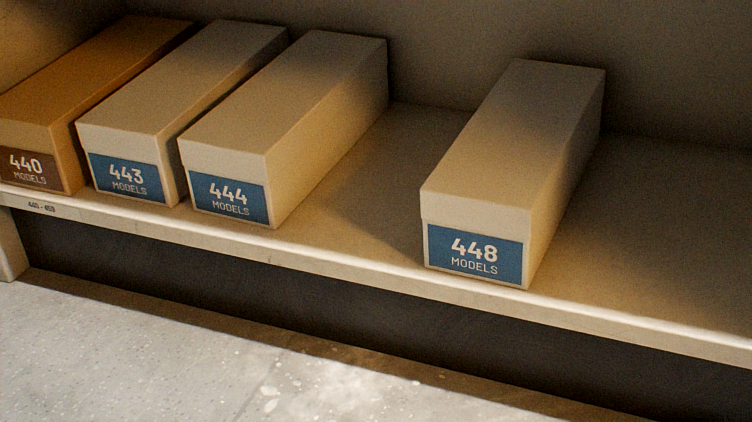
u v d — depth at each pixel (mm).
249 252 763
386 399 763
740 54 782
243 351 822
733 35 775
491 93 787
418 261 721
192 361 815
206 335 843
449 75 906
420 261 720
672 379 695
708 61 796
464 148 713
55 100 826
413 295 753
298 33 949
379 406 757
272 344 827
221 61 874
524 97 777
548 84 794
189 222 785
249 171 739
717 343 628
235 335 840
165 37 931
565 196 751
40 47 906
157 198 803
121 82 866
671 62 810
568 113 749
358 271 725
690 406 703
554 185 696
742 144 827
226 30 936
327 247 743
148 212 802
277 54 926
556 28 834
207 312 870
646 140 852
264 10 949
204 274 844
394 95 945
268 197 748
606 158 830
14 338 855
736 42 777
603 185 794
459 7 860
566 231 742
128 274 889
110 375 807
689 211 754
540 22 837
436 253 698
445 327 759
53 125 791
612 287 680
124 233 856
